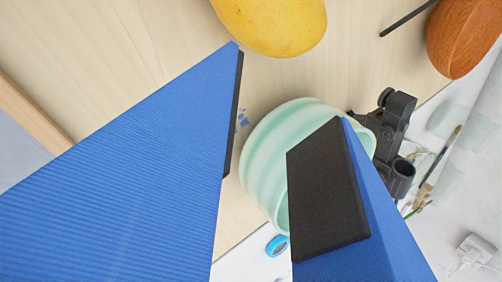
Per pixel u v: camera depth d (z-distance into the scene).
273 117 0.217
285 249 0.423
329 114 0.212
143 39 0.161
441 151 0.682
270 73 0.230
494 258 0.844
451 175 0.812
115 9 0.145
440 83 0.450
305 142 0.076
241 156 0.229
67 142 0.158
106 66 0.158
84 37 0.144
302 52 0.178
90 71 0.154
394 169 0.291
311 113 0.210
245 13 0.135
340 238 0.052
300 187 0.069
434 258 1.109
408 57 0.346
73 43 0.143
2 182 0.867
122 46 0.157
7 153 0.832
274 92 0.245
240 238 0.350
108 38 0.151
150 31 0.161
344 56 0.273
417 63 0.368
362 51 0.286
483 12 0.332
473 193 0.781
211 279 0.365
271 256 0.407
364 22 0.263
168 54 0.174
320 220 0.059
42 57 0.139
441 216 0.943
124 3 0.146
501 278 0.864
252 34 0.148
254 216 0.341
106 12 0.144
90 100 0.162
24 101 0.136
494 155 0.669
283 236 0.407
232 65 0.051
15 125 0.805
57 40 0.139
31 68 0.139
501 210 0.734
